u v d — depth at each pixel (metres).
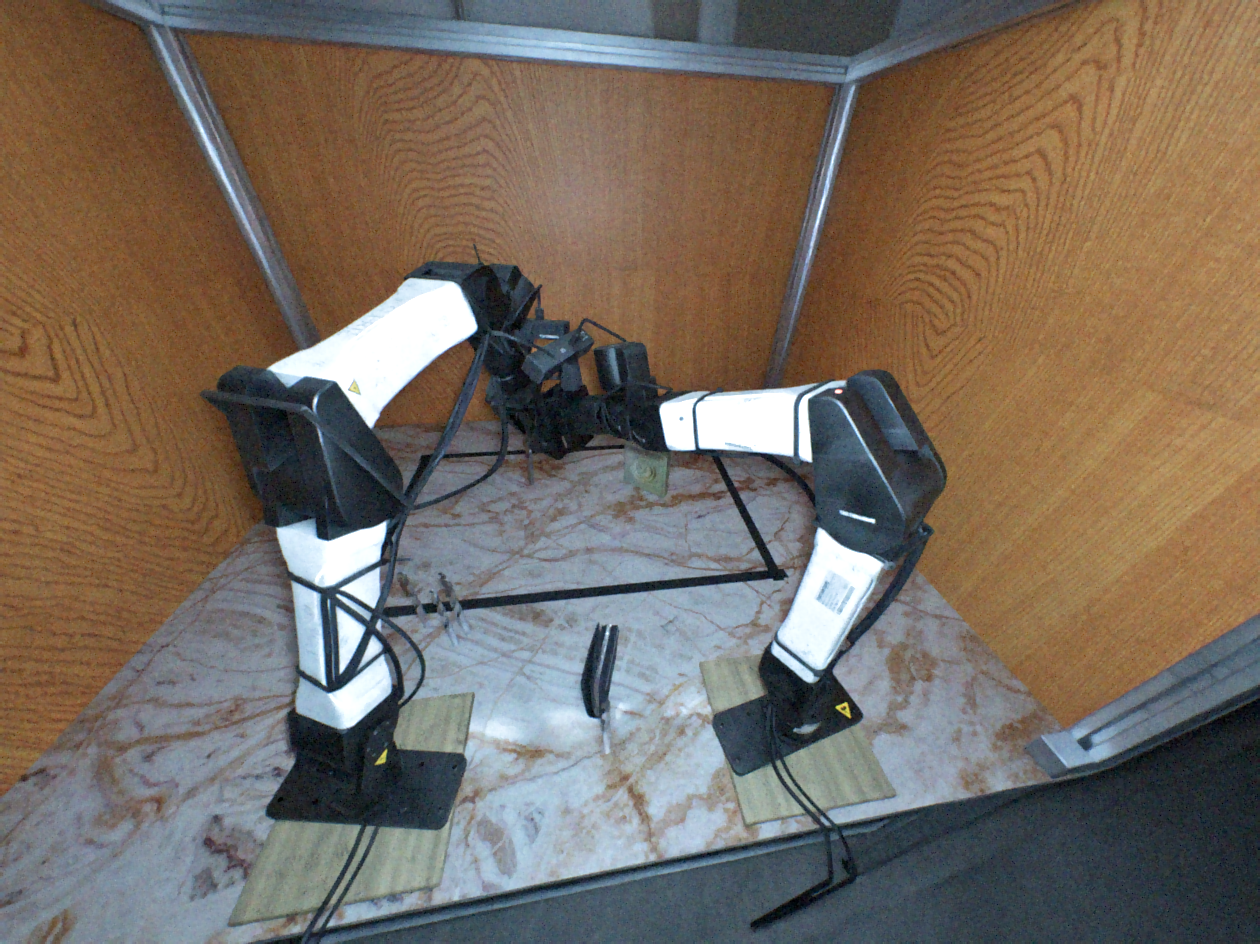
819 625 0.385
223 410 0.290
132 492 0.589
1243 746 1.219
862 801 0.456
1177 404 0.417
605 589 0.699
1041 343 0.534
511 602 0.671
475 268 0.412
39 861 0.403
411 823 0.420
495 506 0.872
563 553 0.765
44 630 0.485
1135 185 0.437
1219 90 0.378
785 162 0.915
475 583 0.701
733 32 0.908
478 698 0.544
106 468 0.559
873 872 0.964
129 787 0.453
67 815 0.432
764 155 0.901
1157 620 0.442
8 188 0.479
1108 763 0.481
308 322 0.952
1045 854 1.001
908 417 0.306
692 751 0.500
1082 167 0.481
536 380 0.491
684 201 0.931
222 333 0.758
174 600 0.639
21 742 0.460
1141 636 0.455
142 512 0.601
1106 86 0.455
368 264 0.913
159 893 0.387
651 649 0.610
